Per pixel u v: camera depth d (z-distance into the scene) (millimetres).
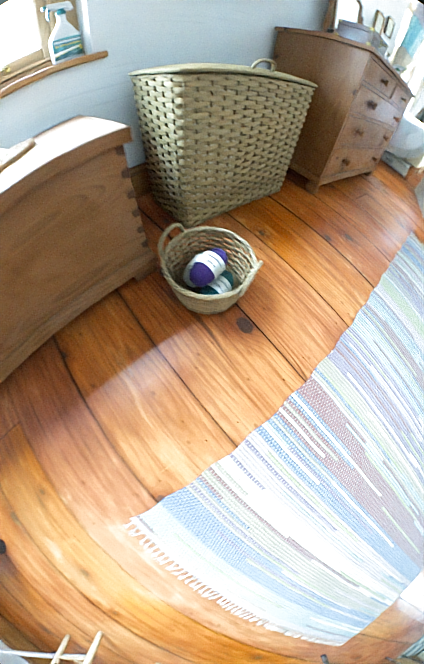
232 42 330
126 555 399
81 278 527
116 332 647
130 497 478
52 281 457
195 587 366
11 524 360
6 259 311
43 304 485
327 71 359
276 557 415
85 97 347
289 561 407
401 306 748
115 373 603
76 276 508
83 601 274
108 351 624
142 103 396
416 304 763
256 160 671
